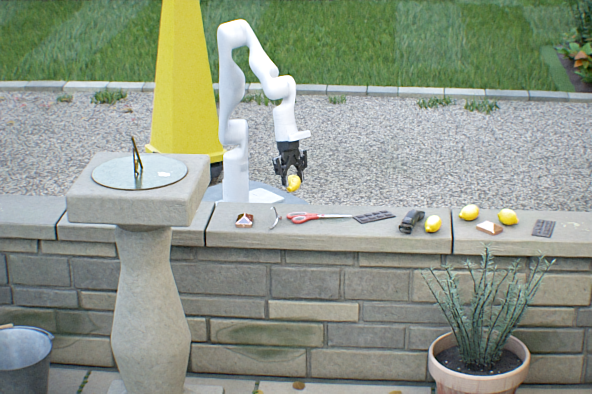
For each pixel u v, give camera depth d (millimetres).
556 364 3766
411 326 3768
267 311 3802
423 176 5408
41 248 3799
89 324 3880
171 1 5038
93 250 3772
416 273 3694
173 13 5031
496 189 5245
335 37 7894
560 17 8560
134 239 3191
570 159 5619
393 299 3737
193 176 3176
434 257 3667
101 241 3728
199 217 3777
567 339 3729
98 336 3900
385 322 3776
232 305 3796
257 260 3729
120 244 3222
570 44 6917
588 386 3780
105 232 3714
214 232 3677
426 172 5458
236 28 3871
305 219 3731
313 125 6131
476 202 5098
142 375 3312
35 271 3827
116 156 3333
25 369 3452
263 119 6233
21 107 6495
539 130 6045
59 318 3884
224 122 4098
